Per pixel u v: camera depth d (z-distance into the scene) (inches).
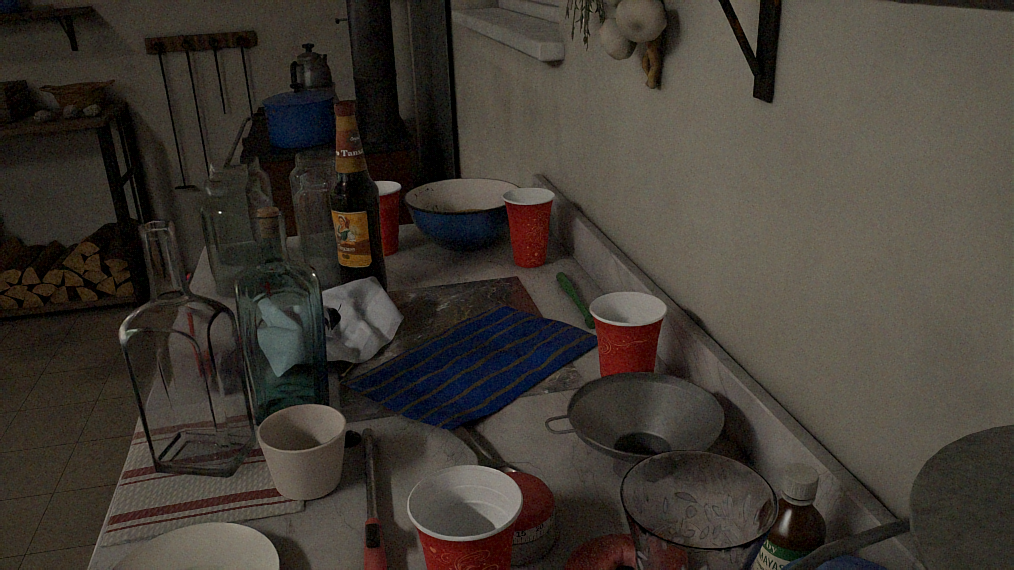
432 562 20.81
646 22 31.31
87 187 130.80
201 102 129.76
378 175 94.79
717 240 31.14
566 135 49.75
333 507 27.53
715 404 28.44
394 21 131.66
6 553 74.12
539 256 47.30
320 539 26.02
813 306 25.07
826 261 24.08
